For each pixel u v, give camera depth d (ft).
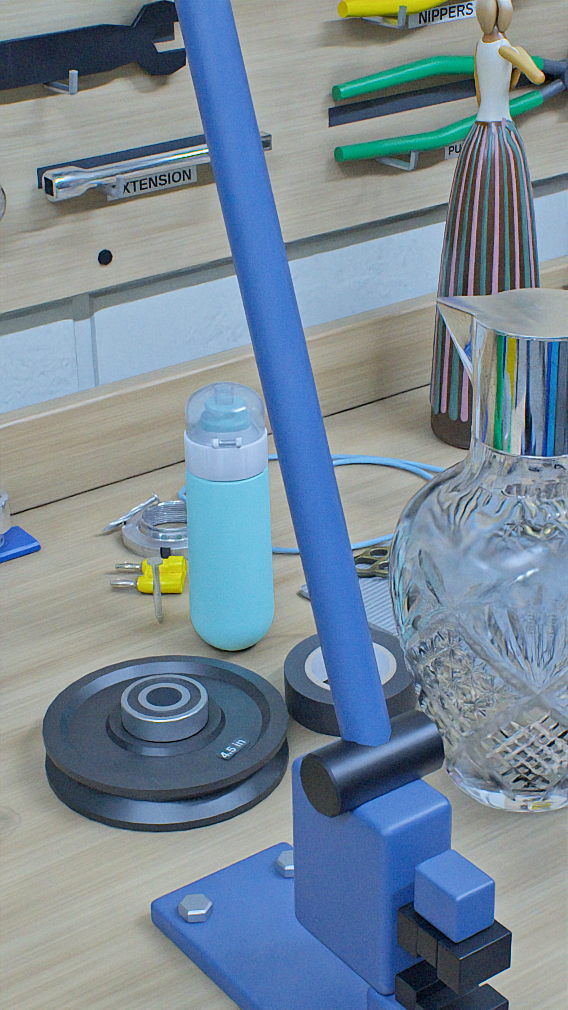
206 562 3.051
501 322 2.466
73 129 3.457
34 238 3.490
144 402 3.720
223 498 2.990
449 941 2.074
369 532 3.544
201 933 2.446
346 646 2.106
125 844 2.685
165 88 3.543
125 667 2.971
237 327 3.919
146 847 2.678
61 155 3.461
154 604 3.229
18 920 2.537
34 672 3.111
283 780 2.821
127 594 3.344
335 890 2.206
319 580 2.095
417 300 4.103
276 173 3.770
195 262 3.729
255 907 2.492
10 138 3.386
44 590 3.363
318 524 2.082
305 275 3.979
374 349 4.036
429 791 2.145
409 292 4.173
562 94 4.162
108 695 2.919
